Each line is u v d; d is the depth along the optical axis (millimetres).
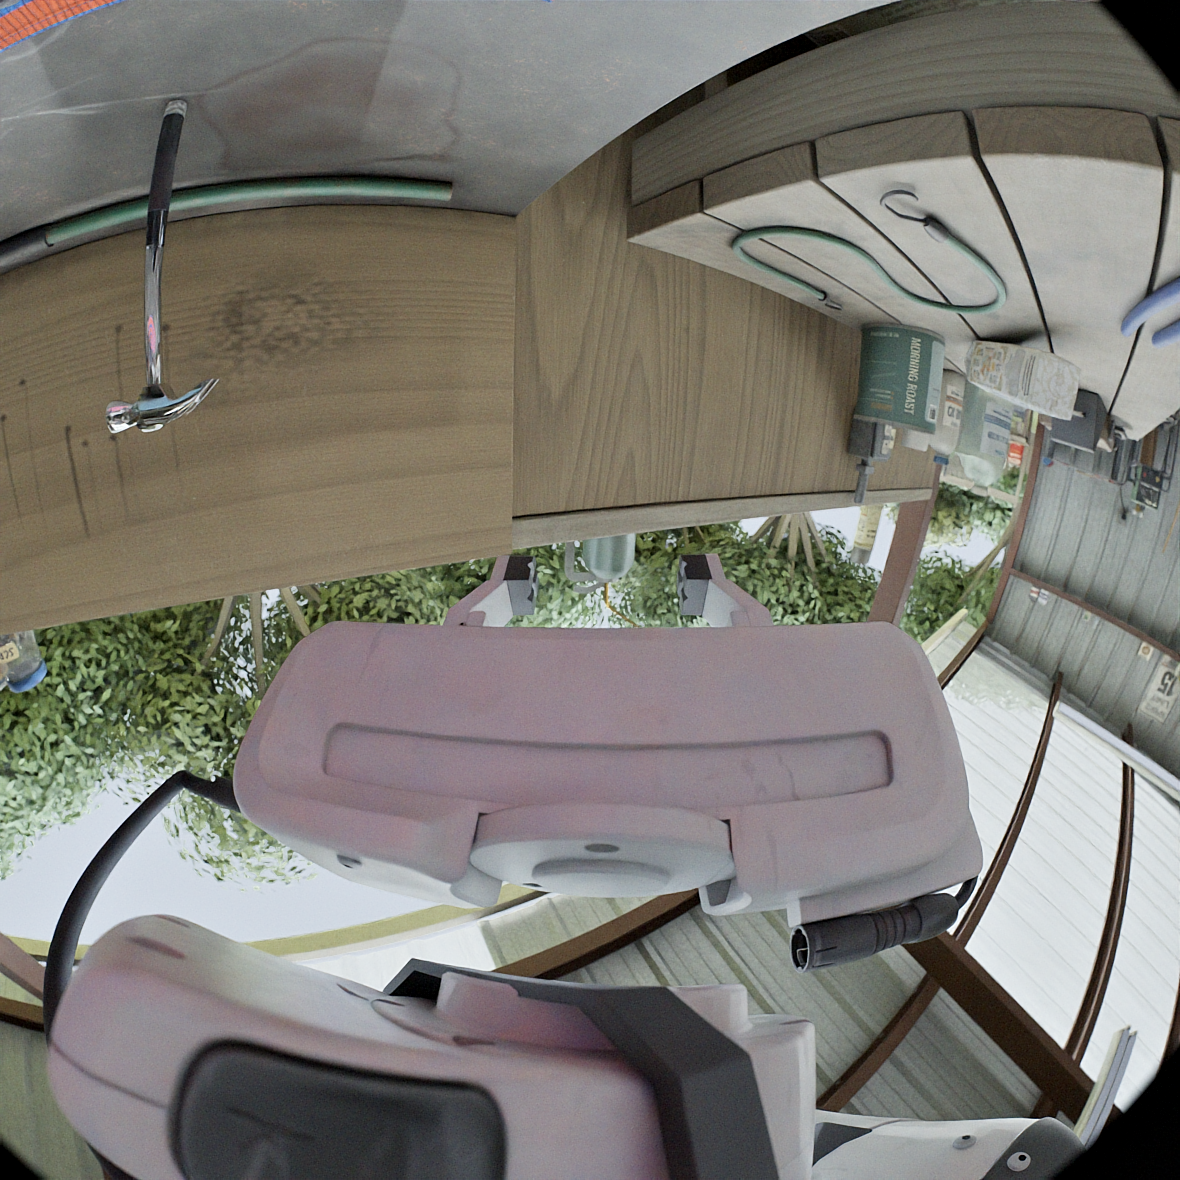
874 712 90
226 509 332
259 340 296
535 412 475
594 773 93
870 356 560
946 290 304
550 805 74
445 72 132
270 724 99
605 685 109
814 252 334
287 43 84
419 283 336
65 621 276
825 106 166
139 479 284
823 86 157
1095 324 178
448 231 326
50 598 262
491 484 439
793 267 394
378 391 359
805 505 753
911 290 345
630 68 128
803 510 755
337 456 363
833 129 171
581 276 434
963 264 231
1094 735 1664
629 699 105
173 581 327
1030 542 3088
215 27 56
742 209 279
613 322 471
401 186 248
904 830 66
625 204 417
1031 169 79
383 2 75
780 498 710
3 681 307
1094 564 2354
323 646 126
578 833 68
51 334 193
